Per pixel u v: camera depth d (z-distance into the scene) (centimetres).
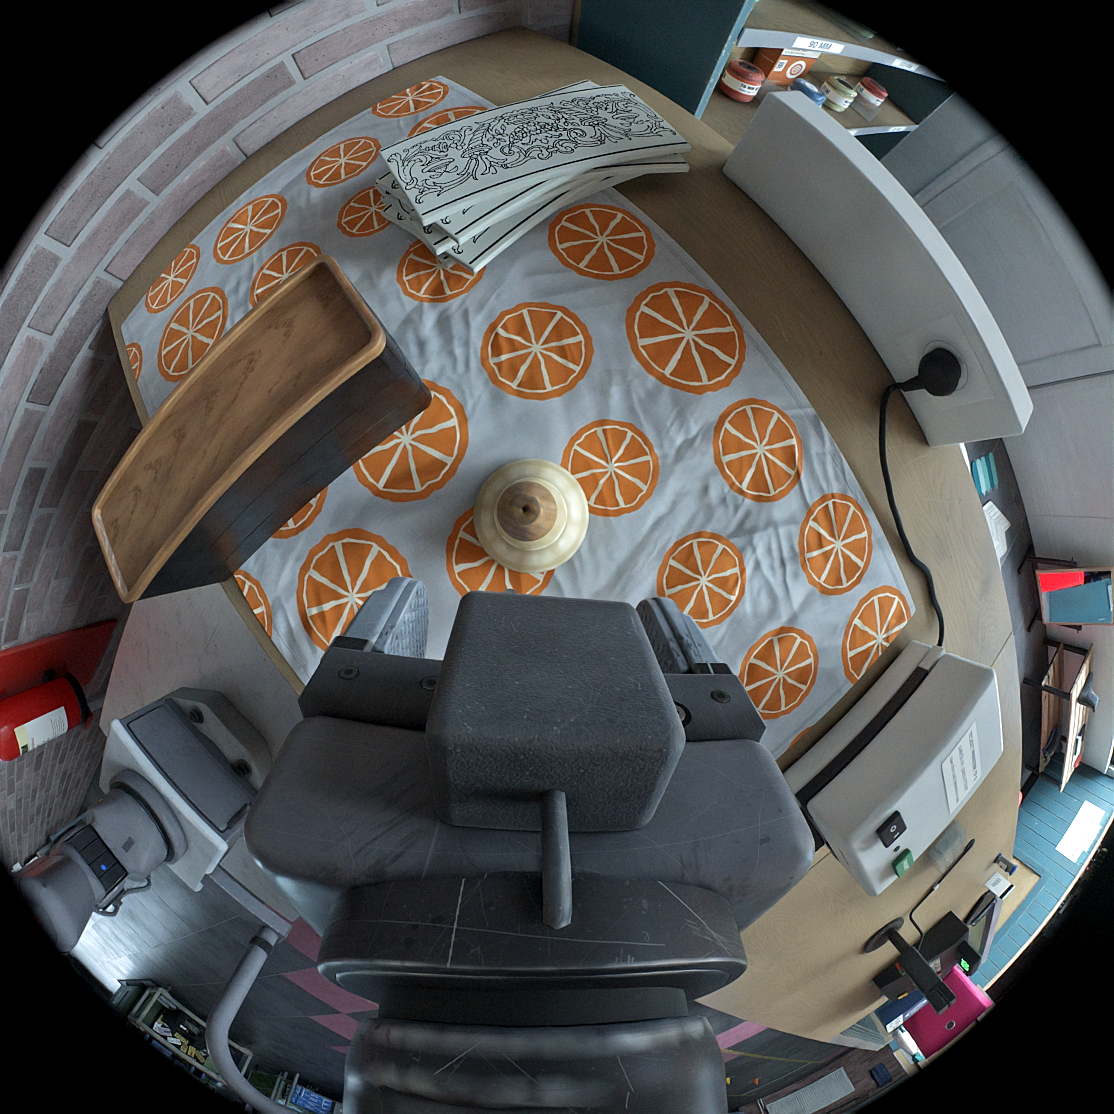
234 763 44.1
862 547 33.1
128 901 138.4
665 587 32.6
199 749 40.3
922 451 32.7
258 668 47.7
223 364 18.6
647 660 6.2
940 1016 36.6
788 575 33.0
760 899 5.1
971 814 38.7
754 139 22.5
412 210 25.8
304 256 28.7
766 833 5.5
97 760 124.8
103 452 45.5
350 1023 150.5
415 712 7.6
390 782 5.9
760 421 31.8
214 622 46.9
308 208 28.0
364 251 29.0
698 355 31.1
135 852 23.7
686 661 11.3
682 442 31.7
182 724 40.9
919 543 33.5
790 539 32.7
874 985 44.0
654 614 13.6
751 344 31.1
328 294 18.6
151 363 28.5
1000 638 35.5
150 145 13.6
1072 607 106.5
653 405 31.4
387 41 20.5
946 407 27.3
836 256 27.1
